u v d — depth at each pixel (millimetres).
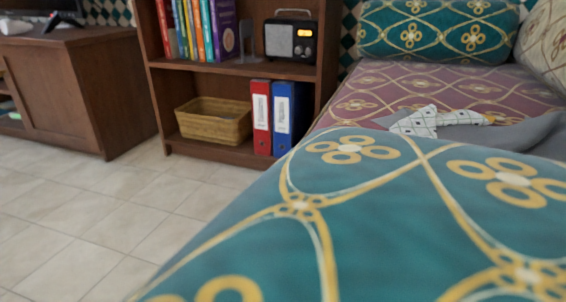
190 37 1209
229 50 1250
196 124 1328
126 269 869
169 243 954
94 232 998
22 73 1295
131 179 1266
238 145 1331
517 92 705
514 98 671
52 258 905
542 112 597
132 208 1103
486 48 858
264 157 1239
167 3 1189
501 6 836
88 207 1109
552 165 202
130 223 1034
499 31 831
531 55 747
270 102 1146
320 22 935
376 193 170
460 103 646
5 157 1432
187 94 1491
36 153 1464
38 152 1473
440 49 900
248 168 1335
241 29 1144
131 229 1009
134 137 1501
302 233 147
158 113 1328
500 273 124
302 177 195
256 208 174
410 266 128
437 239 140
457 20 860
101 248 938
